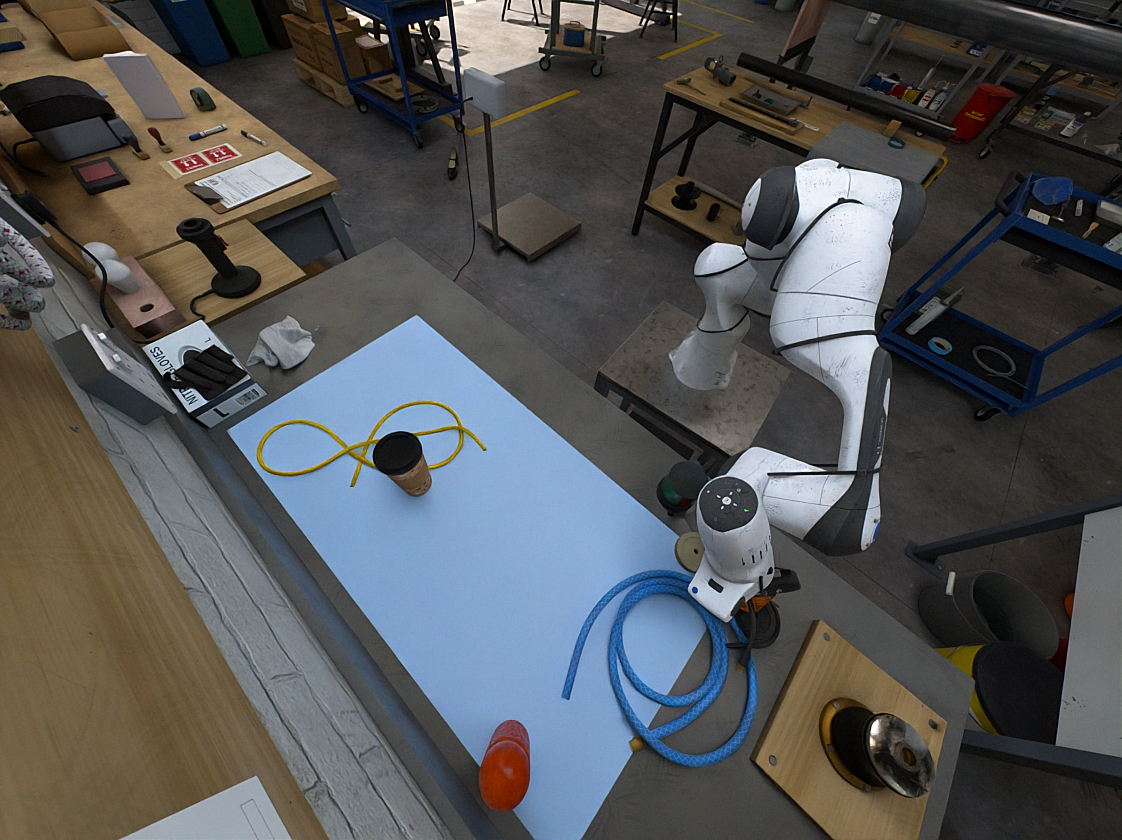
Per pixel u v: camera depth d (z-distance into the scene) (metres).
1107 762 0.781
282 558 0.646
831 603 0.743
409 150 3.220
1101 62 2.406
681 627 0.702
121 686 0.240
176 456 0.650
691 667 0.673
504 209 2.726
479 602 0.702
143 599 0.311
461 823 0.486
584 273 2.553
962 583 1.459
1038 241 1.603
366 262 1.160
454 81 3.986
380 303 1.076
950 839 1.237
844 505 0.455
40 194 1.227
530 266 2.554
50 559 0.266
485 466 0.841
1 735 0.175
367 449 0.840
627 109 3.903
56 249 0.991
